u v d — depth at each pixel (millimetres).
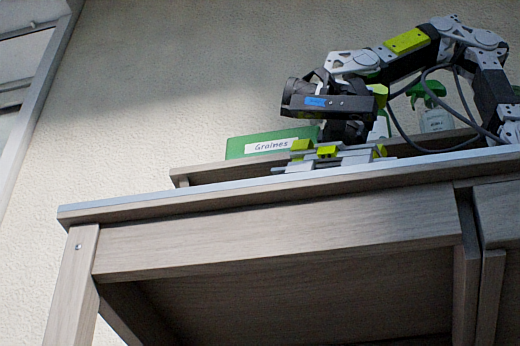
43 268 1437
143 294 957
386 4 1802
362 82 966
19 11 2086
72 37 2071
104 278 782
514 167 733
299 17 1847
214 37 1873
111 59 1925
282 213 773
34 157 1705
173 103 1714
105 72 1887
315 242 736
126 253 785
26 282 1421
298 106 906
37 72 1908
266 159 1246
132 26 2023
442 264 895
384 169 754
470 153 740
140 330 925
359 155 886
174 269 762
